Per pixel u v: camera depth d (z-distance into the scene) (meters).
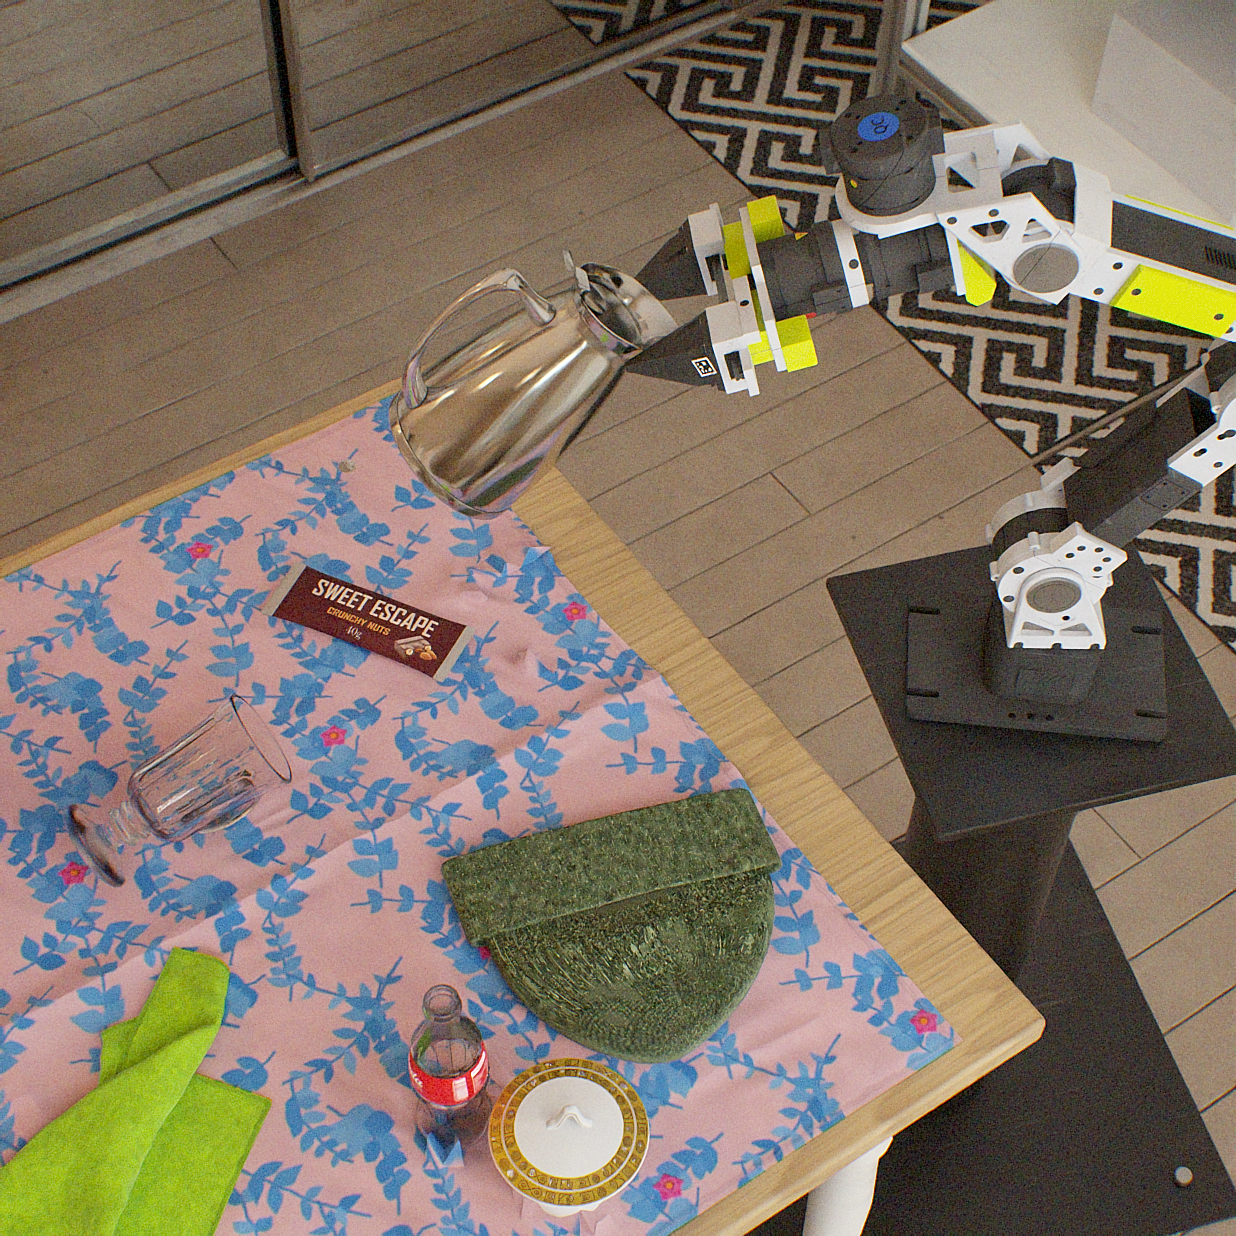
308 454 1.865
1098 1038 2.375
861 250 1.423
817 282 1.418
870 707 2.655
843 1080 1.524
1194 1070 2.371
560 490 1.848
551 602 1.774
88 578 1.778
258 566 1.790
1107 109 2.947
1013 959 2.083
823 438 2.921
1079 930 2.456
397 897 1.600
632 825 1.619
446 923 1.592
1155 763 1.750
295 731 1.691
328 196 3.188
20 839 1.627
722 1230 1.457
